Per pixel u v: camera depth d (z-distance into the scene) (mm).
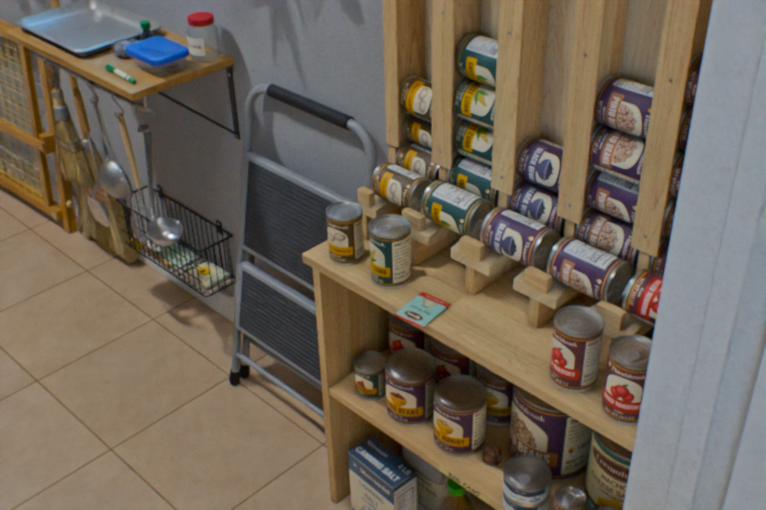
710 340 1047
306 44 1976
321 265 1741
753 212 942
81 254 3070
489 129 1610
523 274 1556
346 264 1734
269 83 2131
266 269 2498
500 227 1554
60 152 2545
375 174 1734
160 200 2780
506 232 1546
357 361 1915
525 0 1402
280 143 2201
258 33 2082
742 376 1050
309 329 2190
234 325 2430
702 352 1062
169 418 2413
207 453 2306
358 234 1710
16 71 3150
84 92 2843
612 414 1374
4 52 3156
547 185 1542
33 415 2435
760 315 1000
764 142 902
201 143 2466
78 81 2841
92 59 2196
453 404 1742
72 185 3217
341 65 1922
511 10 1422
